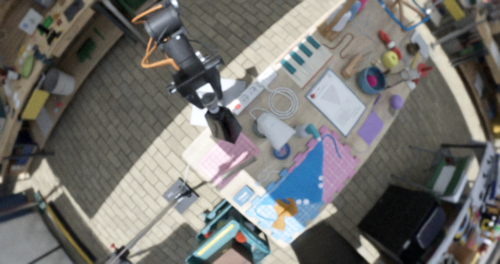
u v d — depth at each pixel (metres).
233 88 1.672
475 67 1.537
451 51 1.604
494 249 1.455
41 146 1.472
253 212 0.894
